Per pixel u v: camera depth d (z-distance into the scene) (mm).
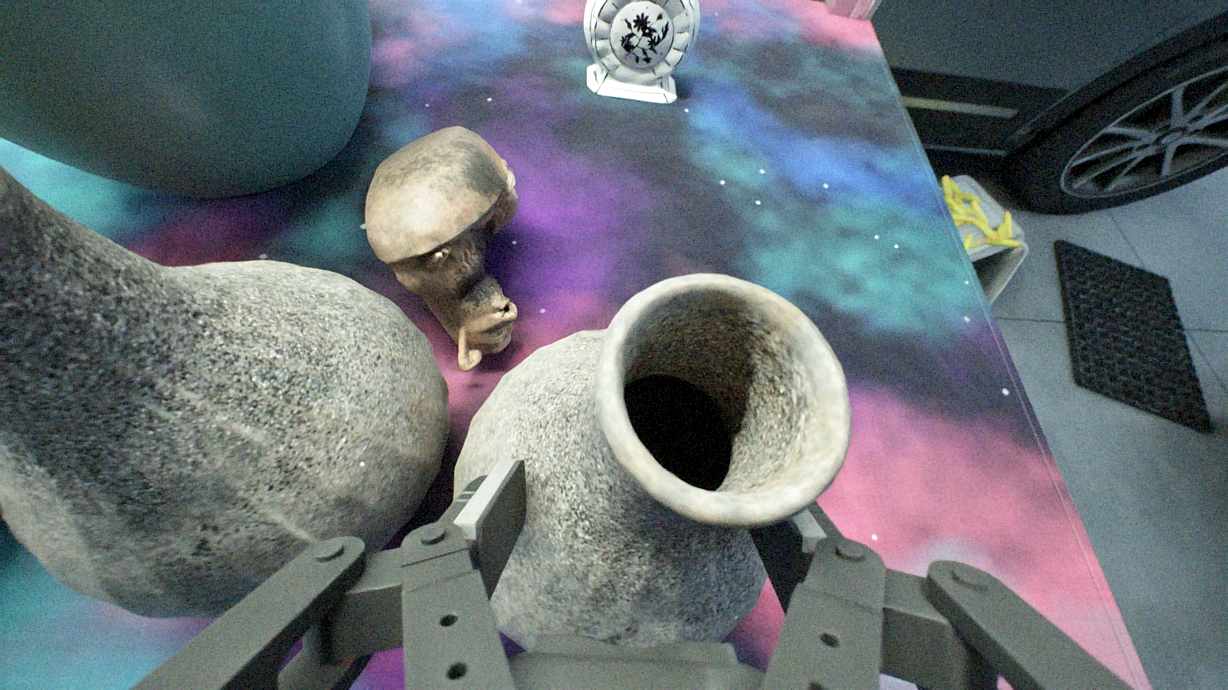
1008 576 285
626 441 71
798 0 581
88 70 203
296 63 258
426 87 417
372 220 231
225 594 146
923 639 76
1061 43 1036
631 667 61
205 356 123
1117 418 1241
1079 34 1016
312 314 159
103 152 246
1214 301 1506
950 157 1675
